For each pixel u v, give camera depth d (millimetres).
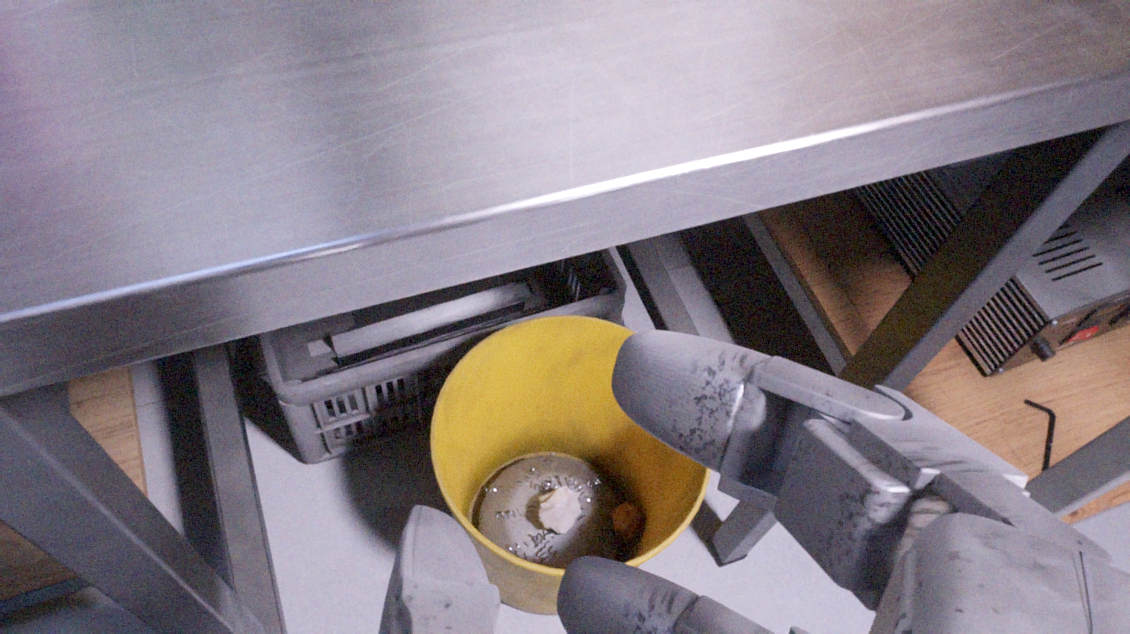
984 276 435
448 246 182
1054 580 98
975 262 435
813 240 864
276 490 876
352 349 955
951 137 221
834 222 879
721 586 871
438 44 203
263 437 905
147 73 189
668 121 197
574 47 207
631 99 200
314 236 170
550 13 213
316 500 875
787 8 224
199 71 190
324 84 192
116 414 797
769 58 212
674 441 170
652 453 810
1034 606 93
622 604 184
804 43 217
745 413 161
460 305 991
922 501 132
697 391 164
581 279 947
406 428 901
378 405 843
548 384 817
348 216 174
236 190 174
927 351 509
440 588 122
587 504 854
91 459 308
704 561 883
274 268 168
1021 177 394
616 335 745
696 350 169
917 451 135
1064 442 769
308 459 868
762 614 860
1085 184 382
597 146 191
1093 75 223
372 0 209
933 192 791
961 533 107
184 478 873
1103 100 234
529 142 189
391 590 126
